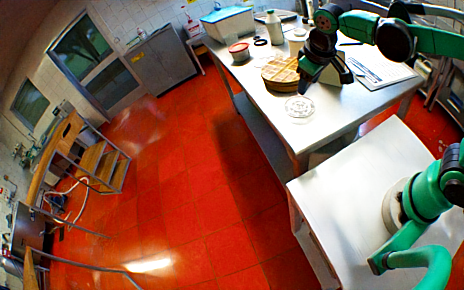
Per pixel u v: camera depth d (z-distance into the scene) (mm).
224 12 867
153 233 1382
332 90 460
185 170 1631
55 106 2093
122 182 1821
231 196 1346
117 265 1303
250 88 576
